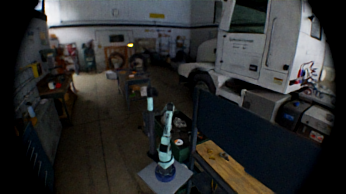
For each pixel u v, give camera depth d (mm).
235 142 853
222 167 1132
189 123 1876
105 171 2037
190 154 1342
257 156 726
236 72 2865
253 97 2439
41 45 3494
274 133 628
